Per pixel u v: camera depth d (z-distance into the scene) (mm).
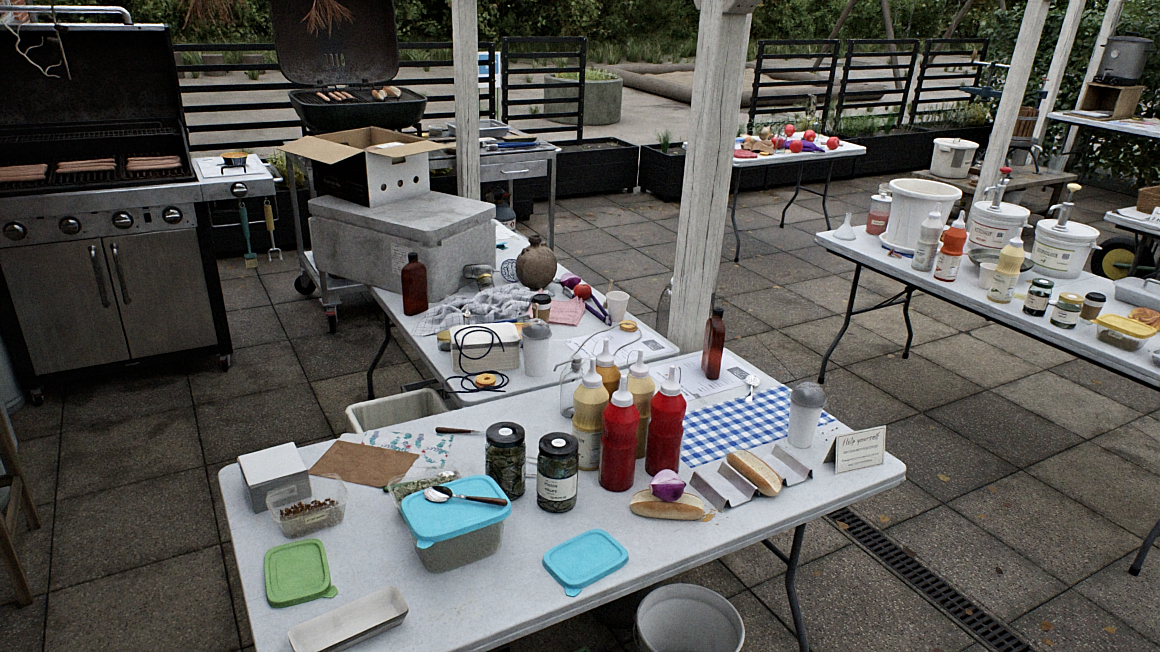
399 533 1599
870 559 2659
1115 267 5059
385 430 1944
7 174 3059
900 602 2481
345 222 2741
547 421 2014
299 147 2739
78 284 3190
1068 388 3855
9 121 3403
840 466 1849
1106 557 2719
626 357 2362
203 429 3211
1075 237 3063
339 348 3922
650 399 1810
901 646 2318
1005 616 2446
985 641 2352
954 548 2730
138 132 3528
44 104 3445
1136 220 4012
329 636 1336
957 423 3504
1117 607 2501
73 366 3309
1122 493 3069
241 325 4116
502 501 1510
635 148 6684
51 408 3309
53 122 3359
